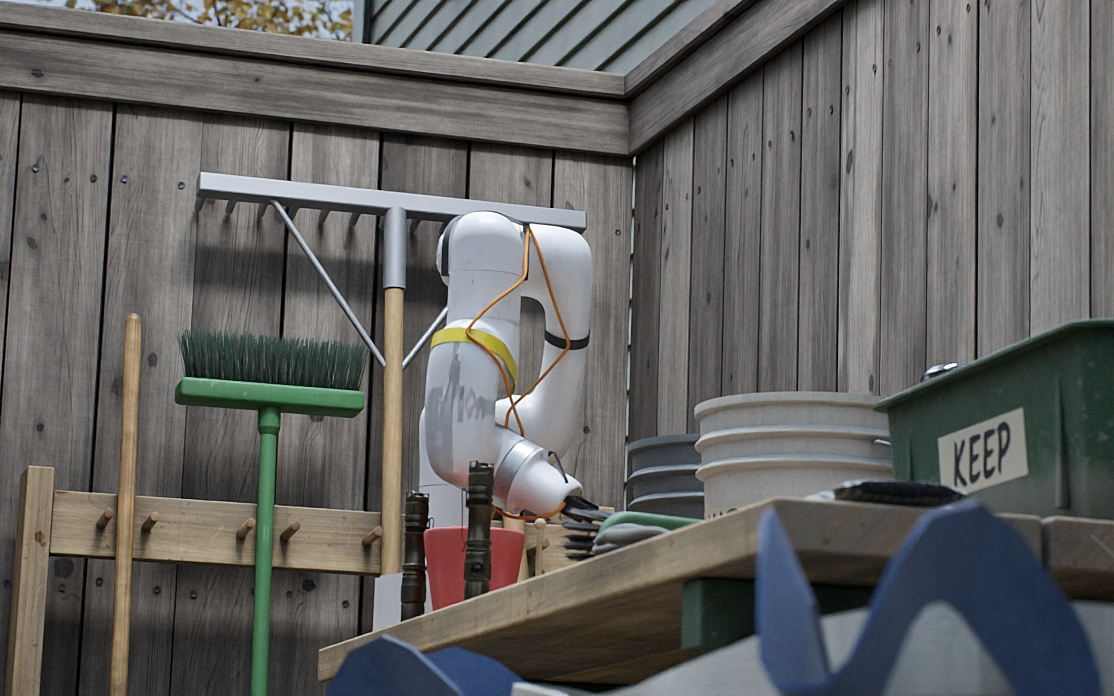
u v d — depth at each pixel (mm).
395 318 4353
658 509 3322
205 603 4323
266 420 4241
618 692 1576
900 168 3601
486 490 2899
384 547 4248
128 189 4397
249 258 4433
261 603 4177
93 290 4355
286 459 4395
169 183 4417
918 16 3590
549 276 3253
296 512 4249
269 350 4265
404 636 2991
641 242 4575
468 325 3099
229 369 4265
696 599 2170
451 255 3177
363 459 4431
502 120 4572
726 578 2172
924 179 3529
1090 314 3081
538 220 4471
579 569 2431
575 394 3304
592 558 2403
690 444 3299
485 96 4571
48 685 4237
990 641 1247
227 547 4211
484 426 3080
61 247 4352
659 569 2233
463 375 3086
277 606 4353
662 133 4481
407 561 3117
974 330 3352
